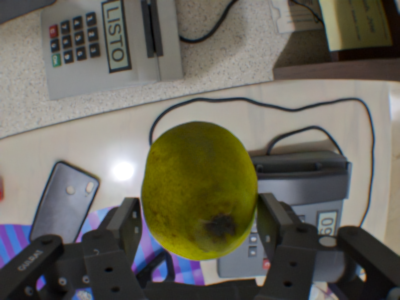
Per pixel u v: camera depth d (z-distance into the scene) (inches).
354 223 20.10
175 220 4.69
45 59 13.37
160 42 12.38
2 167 14.98
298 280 2.56
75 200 16.02
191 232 4.56
